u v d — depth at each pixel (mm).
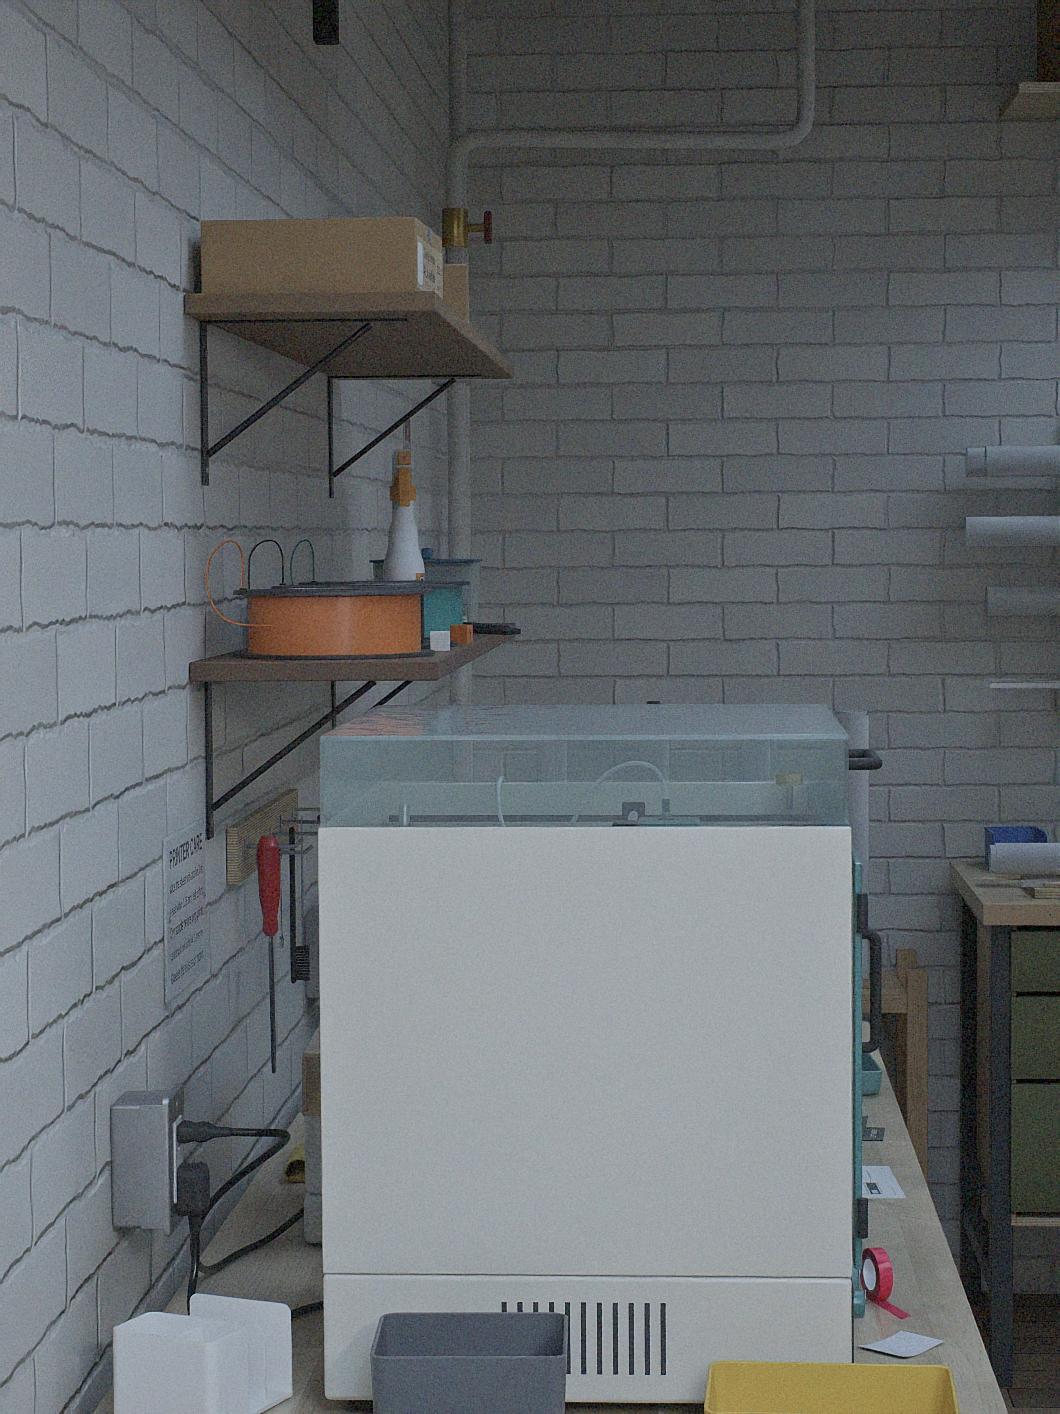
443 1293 2207
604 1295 2200
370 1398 2216
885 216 5914
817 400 5942
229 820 3031
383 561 3781
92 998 2341
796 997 2179
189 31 2811
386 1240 2208
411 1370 2058
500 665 6010
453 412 5371
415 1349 2175
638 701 5998
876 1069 3504
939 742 5967
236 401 3089
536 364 5971
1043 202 5894
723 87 5918
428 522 5305
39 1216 2150
